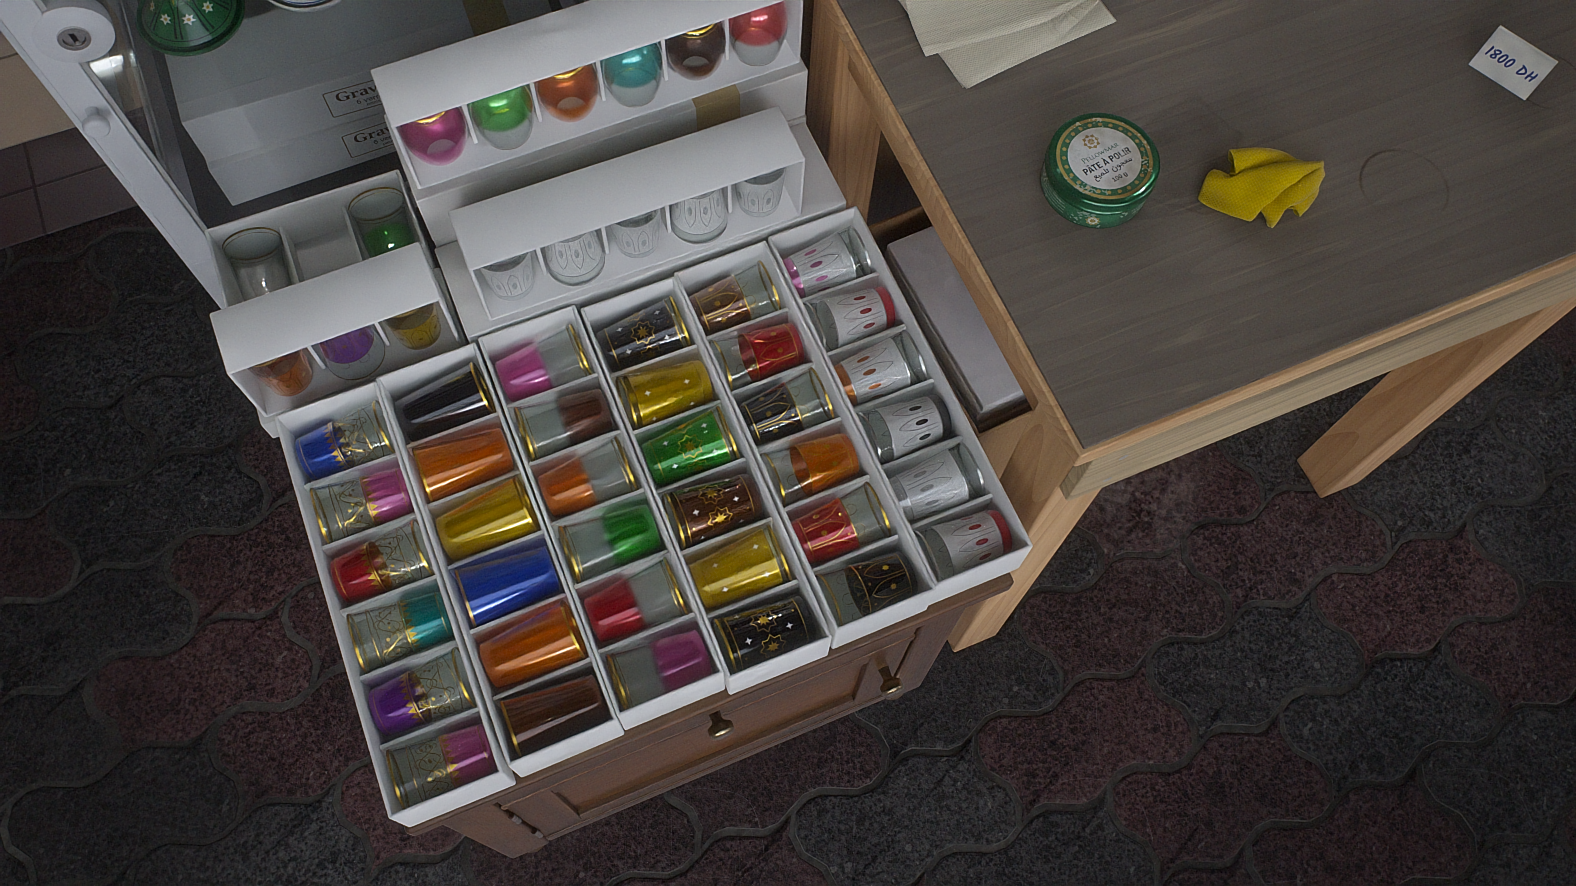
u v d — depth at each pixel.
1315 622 1.504
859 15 1.002
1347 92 0.983
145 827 1.385
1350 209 0.942
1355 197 0.946
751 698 1.087
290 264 1.107
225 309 0.999
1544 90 0.988
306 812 1.395
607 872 1.377
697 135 1.038
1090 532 1.542
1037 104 0.973
